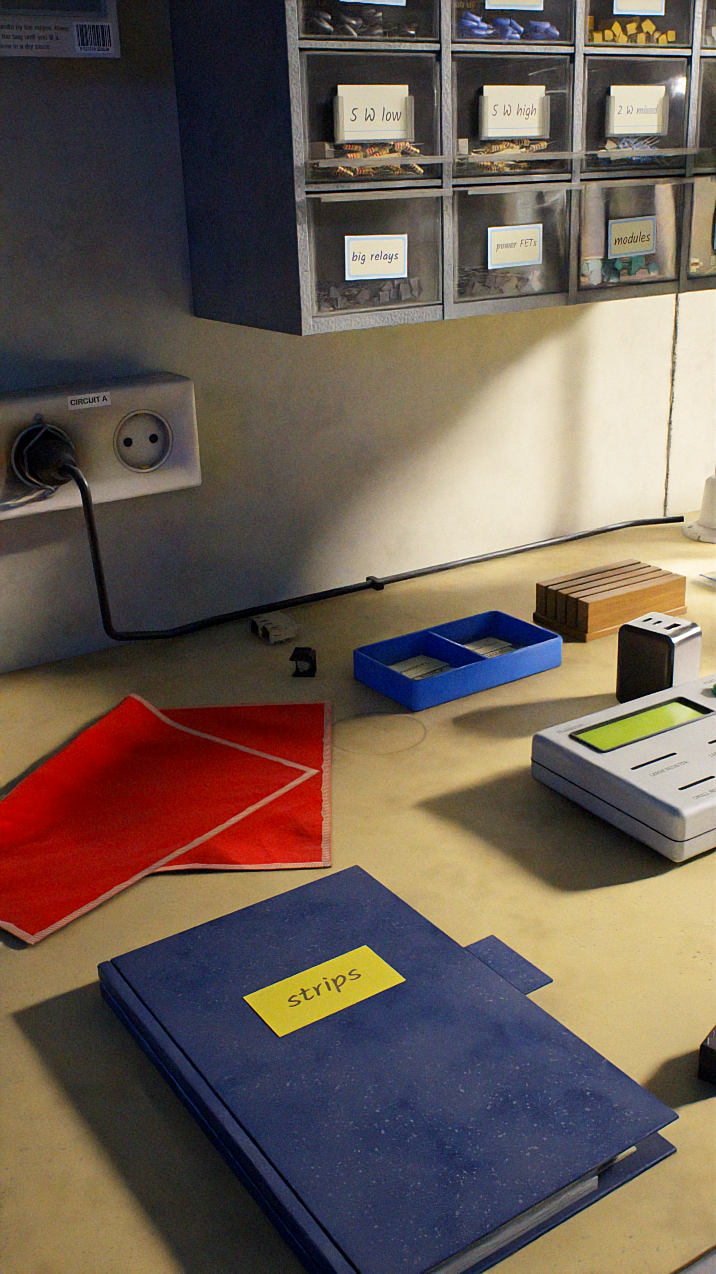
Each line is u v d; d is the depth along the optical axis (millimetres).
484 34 764
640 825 612
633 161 857
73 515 875
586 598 891
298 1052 461
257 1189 412
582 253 985
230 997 494
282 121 715
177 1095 463
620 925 559
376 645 844
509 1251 391
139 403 830
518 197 875
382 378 981
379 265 767
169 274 862
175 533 922
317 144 757
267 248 763
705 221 1007
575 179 827
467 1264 387
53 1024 507
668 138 884
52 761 703
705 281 919
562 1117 425
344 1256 375
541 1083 441
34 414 794
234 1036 471
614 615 900
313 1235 382
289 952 521
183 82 812
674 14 856
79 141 804
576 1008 505
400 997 490
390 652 853
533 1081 442
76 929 572
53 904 588
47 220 807
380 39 751
